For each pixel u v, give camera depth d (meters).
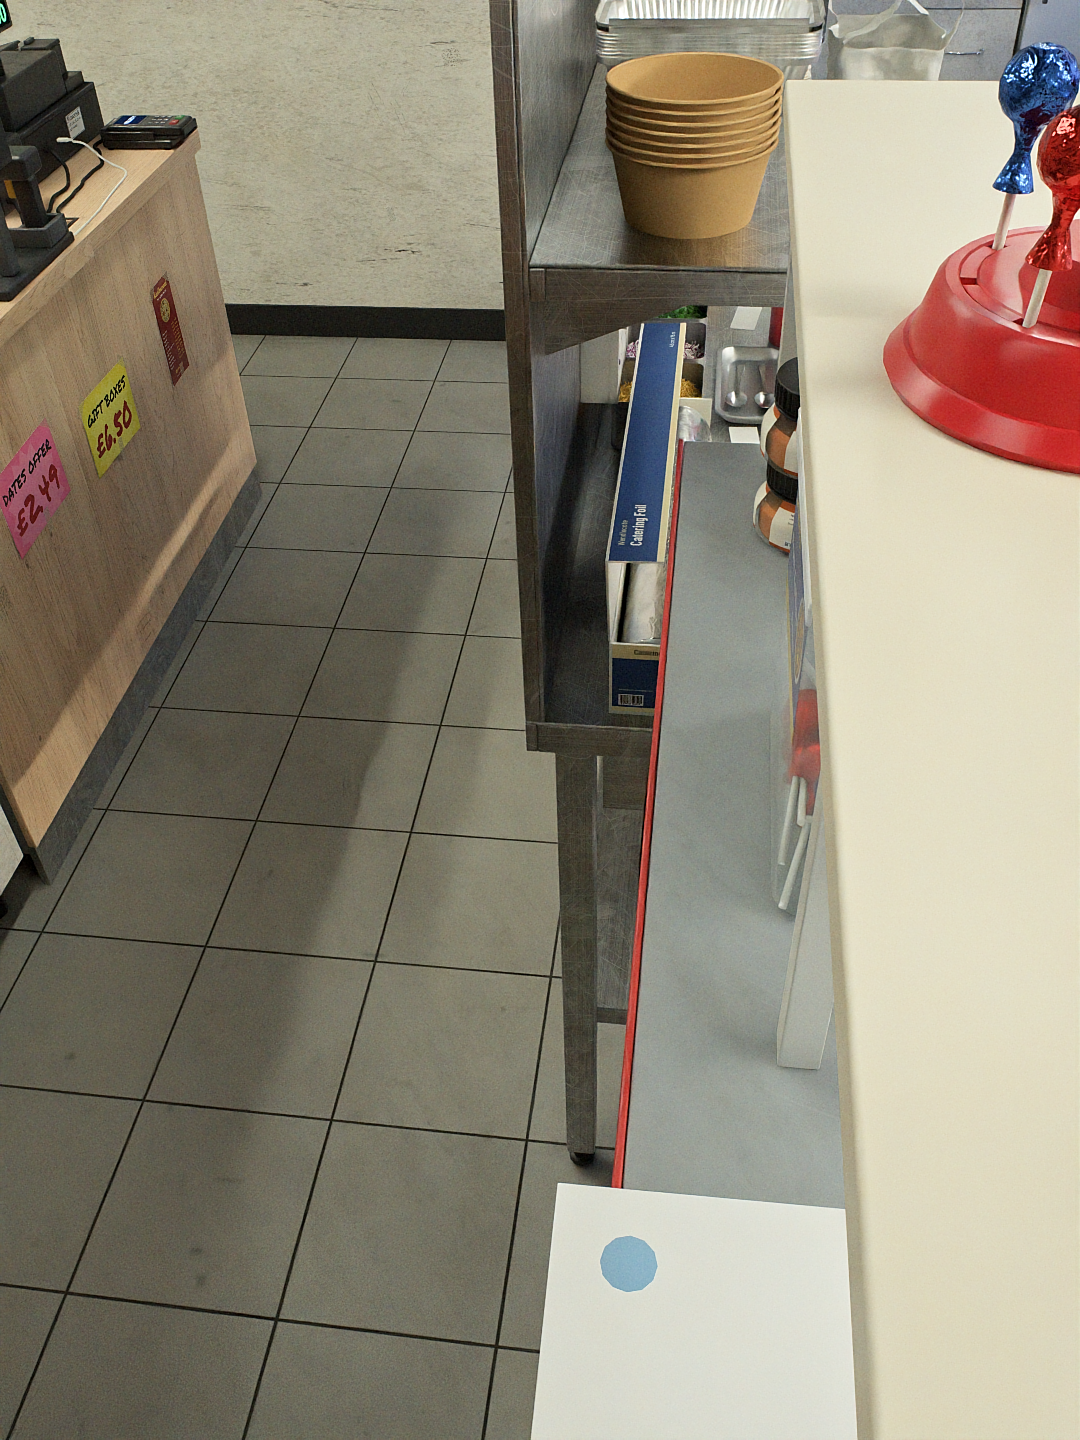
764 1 1.156
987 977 0.262
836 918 0.283
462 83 3.407
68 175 2.430
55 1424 1.589
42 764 2.206
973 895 0.279
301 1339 1.659
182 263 2.656
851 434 0.432
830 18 5.210
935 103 0.707
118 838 2.354
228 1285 1.716
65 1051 2.007
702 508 0.868
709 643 0.757
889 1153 0.233
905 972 0.264
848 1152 0.243
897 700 0.328
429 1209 1.789
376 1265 1.731
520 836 2.325
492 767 2.465
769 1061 0.540
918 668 0.337
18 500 2.071
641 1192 0.494
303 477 3.313
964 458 0.418
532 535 1.068
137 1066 1.982
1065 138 0.366
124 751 2.535
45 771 2.218
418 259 3.754
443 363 3.784
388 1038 2.006
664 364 1.373
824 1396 0.436
